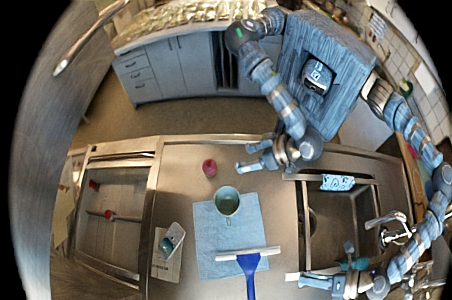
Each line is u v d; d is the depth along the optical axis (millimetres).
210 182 677
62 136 192
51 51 91
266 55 311
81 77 210
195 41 1227
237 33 306
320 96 488
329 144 716
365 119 1142
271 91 333
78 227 653
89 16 151
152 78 1550
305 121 344
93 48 215
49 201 165
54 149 173
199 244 603
